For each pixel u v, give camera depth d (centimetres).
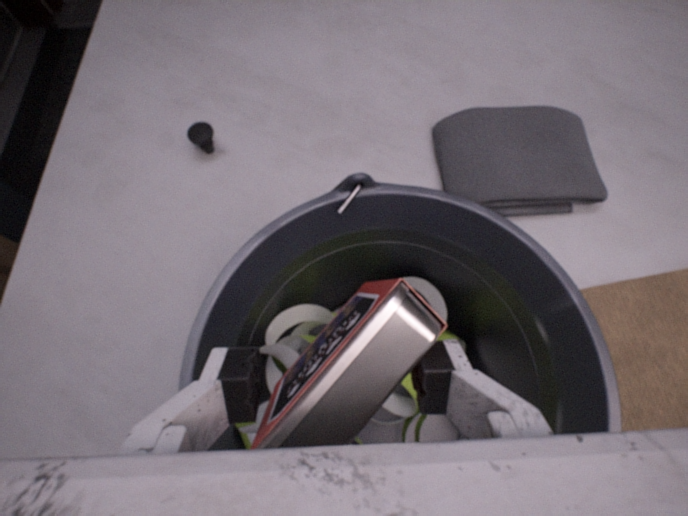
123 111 65.7
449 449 7.9
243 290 32.1
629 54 67.5
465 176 54.0
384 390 11.1
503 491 7.0
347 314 16.3
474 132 55.6
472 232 33.4
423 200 33.0
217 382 11.0
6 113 164.2
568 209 54.9
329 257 38.7
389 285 12.7
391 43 69.7
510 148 54.8
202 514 6.7
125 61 69.8
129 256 56.0
